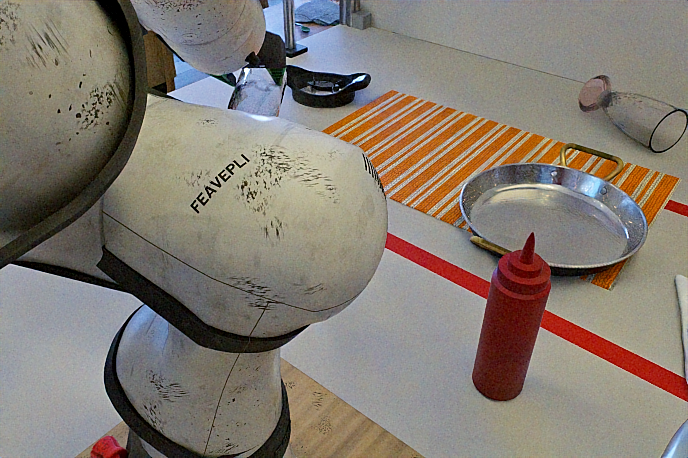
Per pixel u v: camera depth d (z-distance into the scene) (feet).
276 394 1.413
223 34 1.517
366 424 1.997
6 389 2.183
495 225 2.938
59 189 0.642
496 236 2.869
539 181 3.202
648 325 2.420
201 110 1.021
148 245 0.948
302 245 0.891
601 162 3.410
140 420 1.285
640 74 4.034
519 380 2.070
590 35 4.123
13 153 0.567
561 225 2.937
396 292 2.577
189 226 0.915
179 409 1.223
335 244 0.905
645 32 3.895
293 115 3.918
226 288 0.944
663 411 2.097
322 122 3.838
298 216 0.890
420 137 3.655
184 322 1.018
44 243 0.929
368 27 5.257
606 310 2.487
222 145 0.936
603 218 2.981
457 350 2.317
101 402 2.134
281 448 1.490
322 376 2.220
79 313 2.486
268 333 1.047
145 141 0.961
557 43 4.294
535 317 1.879
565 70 4.348
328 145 0.962
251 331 1.030
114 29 0.690
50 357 2.300
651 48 3.917
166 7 1.304
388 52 4.793
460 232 2.912
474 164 3.400
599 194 3.063
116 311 2.494
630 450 1.977
